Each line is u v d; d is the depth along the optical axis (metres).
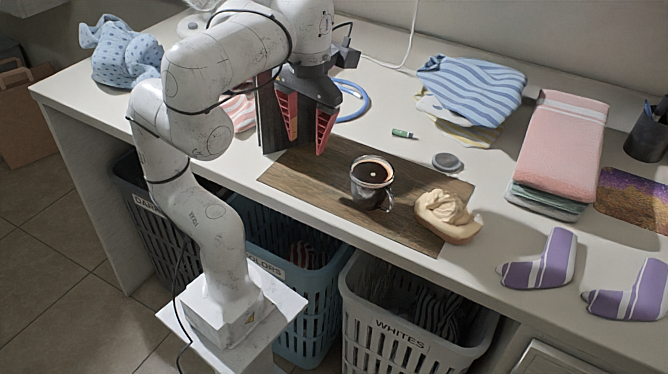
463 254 0.845
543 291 0.792
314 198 0.934
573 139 0.966
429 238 0.866
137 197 1.432
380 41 1.323
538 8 1.088
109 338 1.688
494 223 0.903
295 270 1.195
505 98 1.045
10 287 1.830
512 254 0.849
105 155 1.462
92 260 1.936
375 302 1.630
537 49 1.142
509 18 1.133
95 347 1.662
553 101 1.066
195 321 0.896
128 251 1.718
